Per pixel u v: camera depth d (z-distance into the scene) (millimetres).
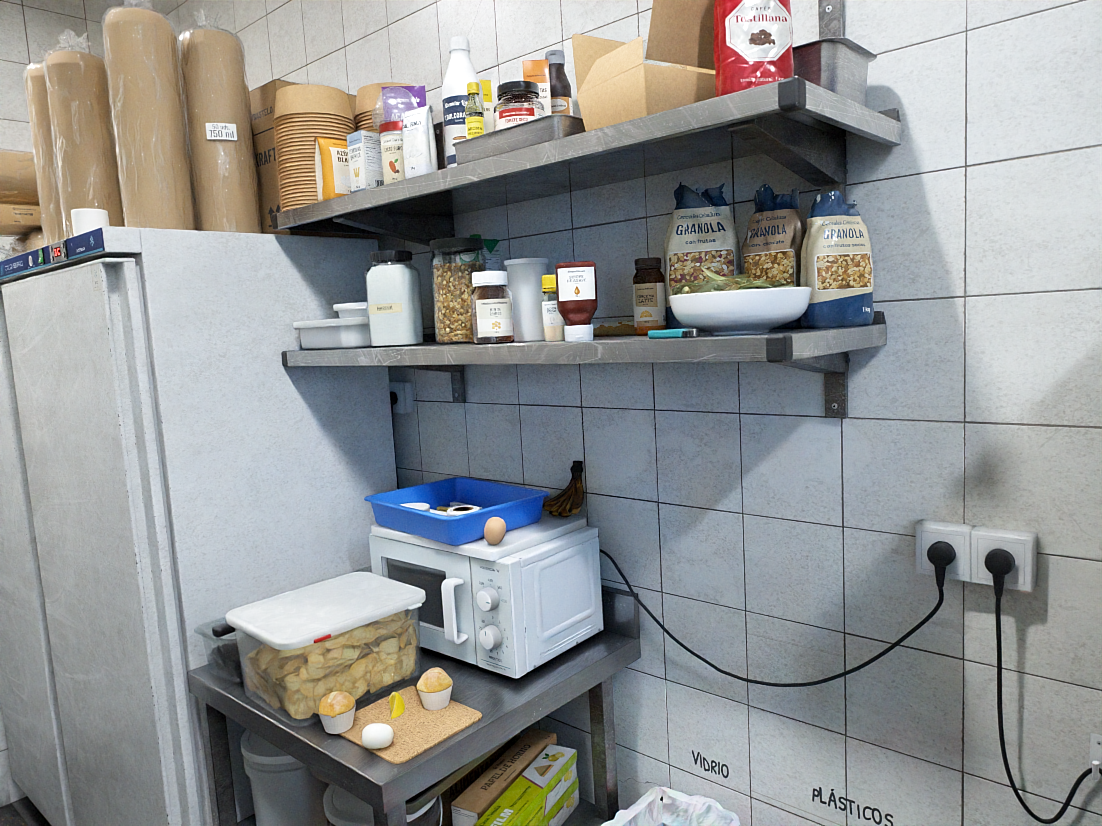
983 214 1205
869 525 1383
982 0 1171
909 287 1290
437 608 1692
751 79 1091
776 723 1556
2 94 2705
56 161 1978
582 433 1800
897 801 1411
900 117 1266
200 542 1747
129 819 1928
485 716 1429
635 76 1140
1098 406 1138
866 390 1357
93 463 1781
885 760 1417
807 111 1007
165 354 1676
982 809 1315
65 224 1911
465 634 1619
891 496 1351
